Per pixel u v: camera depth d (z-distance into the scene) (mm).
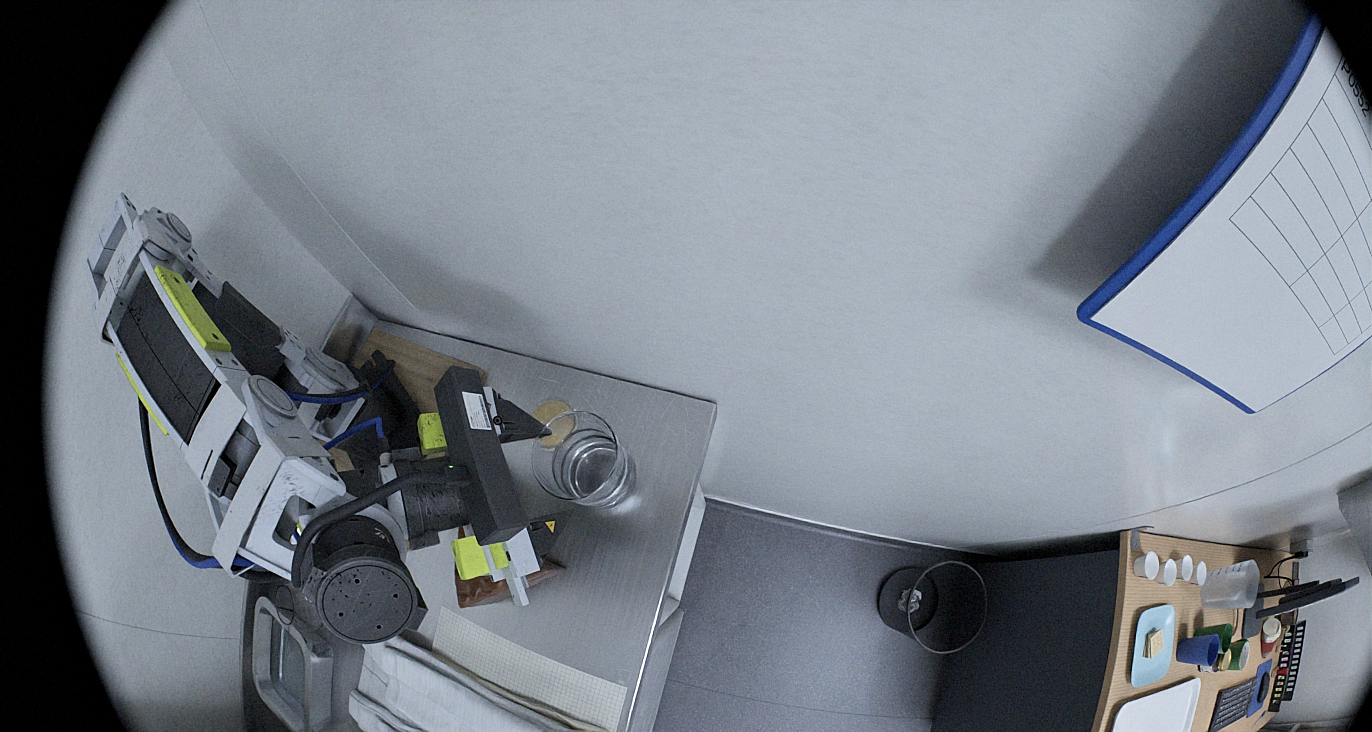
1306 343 73
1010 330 230
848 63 119
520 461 432
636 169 193
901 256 206
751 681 1087
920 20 95
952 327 247
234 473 114
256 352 207
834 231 204
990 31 88
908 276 218
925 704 1048
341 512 146
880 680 1088
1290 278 62
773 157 171
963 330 246
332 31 91
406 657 305
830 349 313
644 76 141
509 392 464
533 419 347
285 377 248
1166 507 428
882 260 213
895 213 181
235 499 100
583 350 433
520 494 418
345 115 154
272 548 122
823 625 1161
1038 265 176
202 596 176
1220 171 60
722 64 131
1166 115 76
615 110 160
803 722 1034
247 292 259
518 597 271
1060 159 121
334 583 126
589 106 159
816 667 1107
